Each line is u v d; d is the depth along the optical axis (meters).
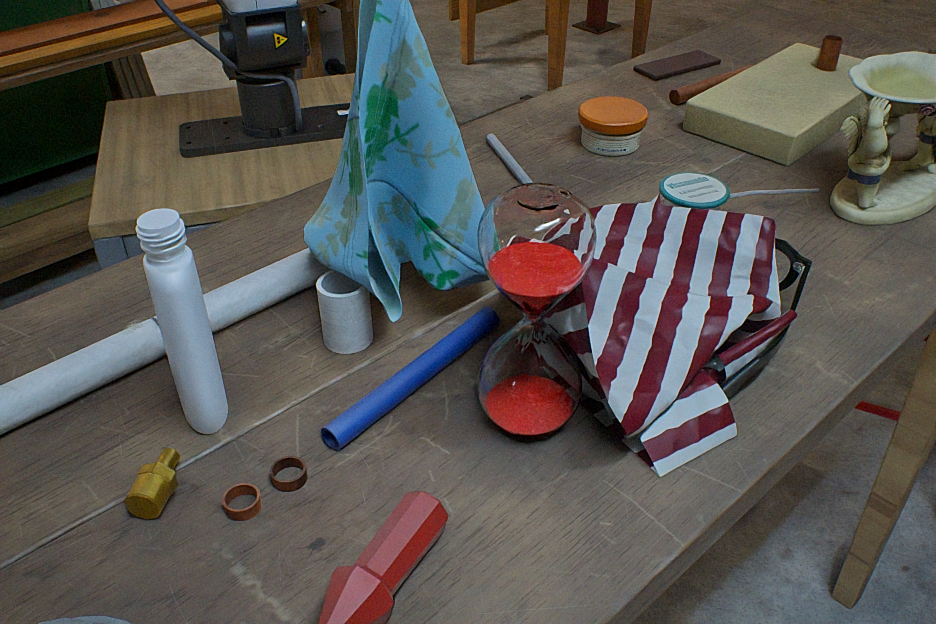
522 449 0.499
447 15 3.821
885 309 0.605
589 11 3.621
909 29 3.645
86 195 2.202
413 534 0.419
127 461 0.494
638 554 0.439
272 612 0.414
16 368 0.562
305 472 0.477
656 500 0.468
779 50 1.021
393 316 0.561
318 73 2.617
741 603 1.398
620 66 0.982
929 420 1.130
